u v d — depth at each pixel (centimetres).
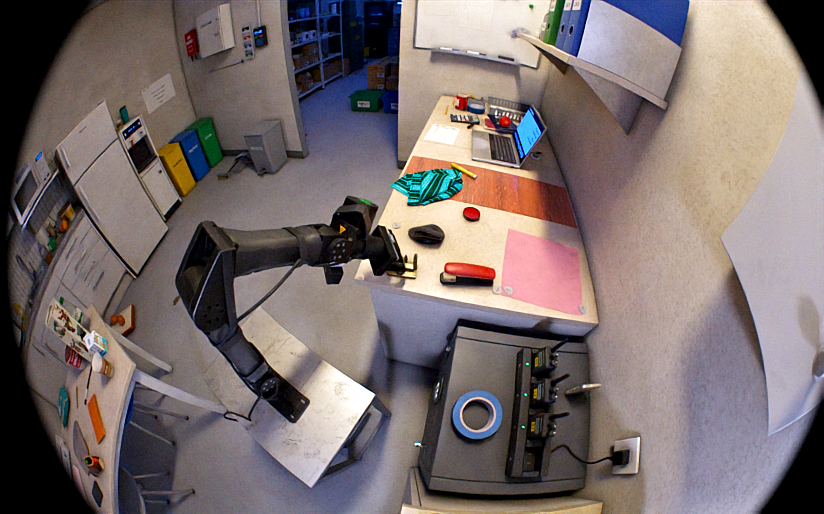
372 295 74.4
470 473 45.8
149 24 68.1
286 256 36.3
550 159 120.3
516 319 69.5
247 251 29.0
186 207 185.7
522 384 55.7
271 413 47.6
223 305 26.6
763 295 11.6
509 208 91.5
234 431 88.3
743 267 16.0
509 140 124.9
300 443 44.5
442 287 69.5
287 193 200.2
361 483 84.9
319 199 196.7
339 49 417.1
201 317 23.6
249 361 36.7
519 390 55.7
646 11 24.7
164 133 161.4
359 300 145.2
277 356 57.0
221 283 25.3
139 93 106.0
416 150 112.7
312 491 78.3
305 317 135.2
